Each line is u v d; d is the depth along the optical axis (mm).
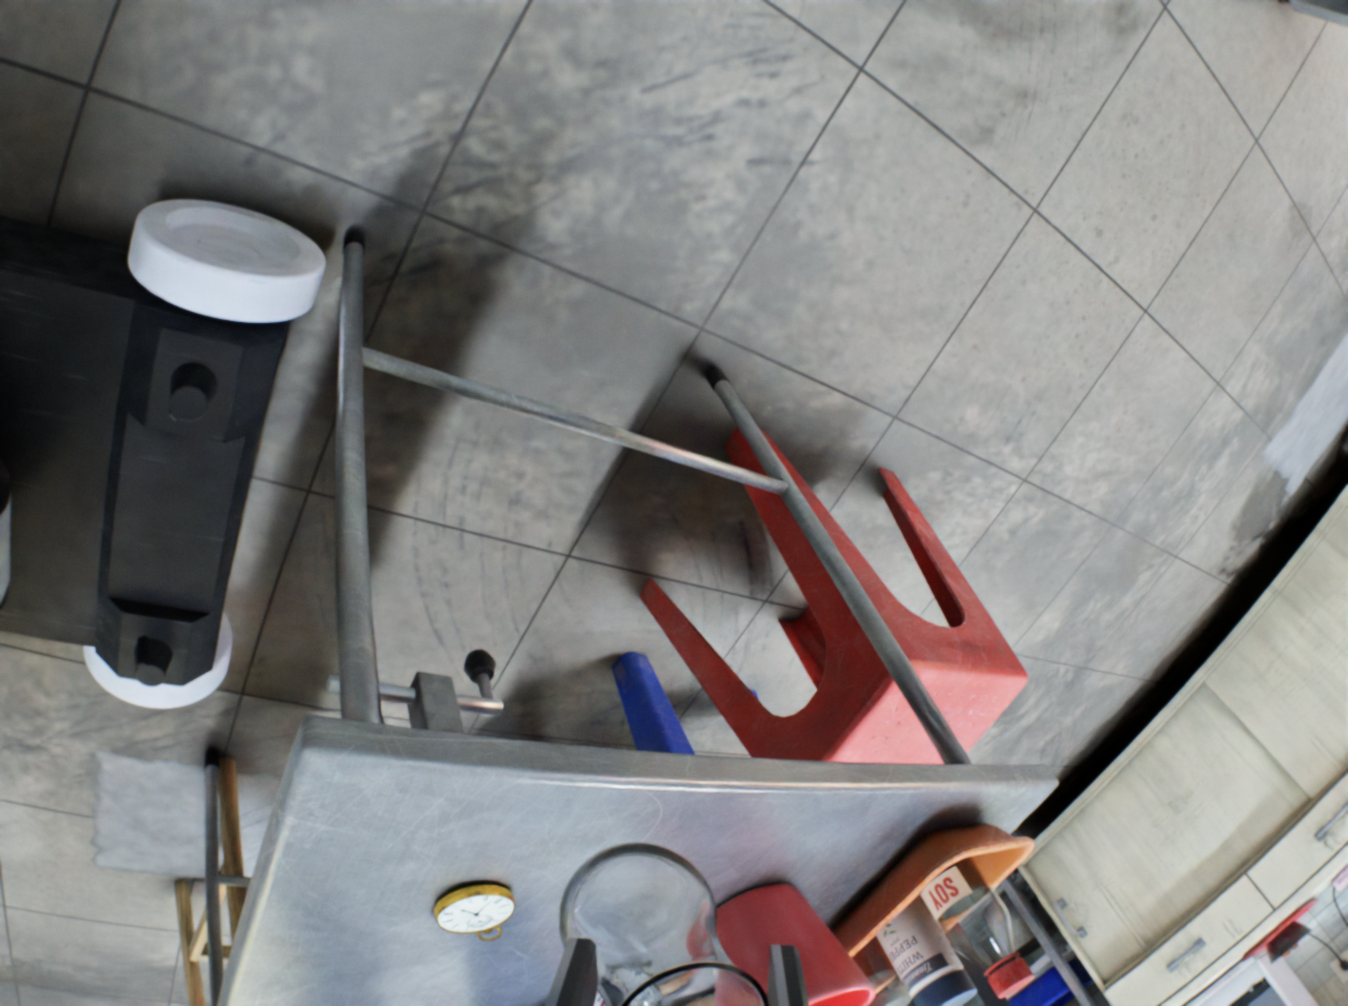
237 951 400
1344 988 1928
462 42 801
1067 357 1427
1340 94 1306
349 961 430
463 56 810
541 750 402
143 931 1425
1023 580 1790
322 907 390
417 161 858
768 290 1126
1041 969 2450
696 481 1275
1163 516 1888
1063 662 2111
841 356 1238
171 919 1432
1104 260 1325
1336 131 1361
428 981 475
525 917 463
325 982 437
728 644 1528
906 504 1334
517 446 1122
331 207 849
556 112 884
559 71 858
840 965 494
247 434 769
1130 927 2221
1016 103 1085
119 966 1468
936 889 590
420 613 1224
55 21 610
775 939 505
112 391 703
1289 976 2008
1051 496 1648
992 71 1042
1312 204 1457
